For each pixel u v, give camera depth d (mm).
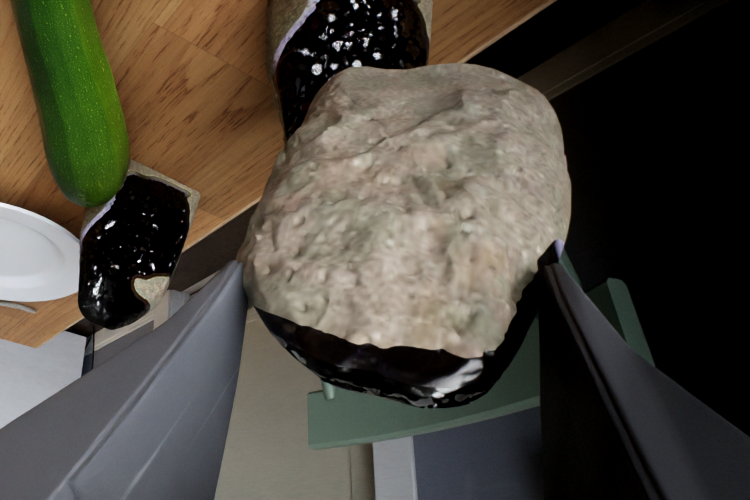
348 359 94
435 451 1042
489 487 920
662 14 860
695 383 701
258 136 351
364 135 132
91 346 2769
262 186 397
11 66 321
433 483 1022
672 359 733
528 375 449
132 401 89
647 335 770
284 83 222
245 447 1689
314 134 142
